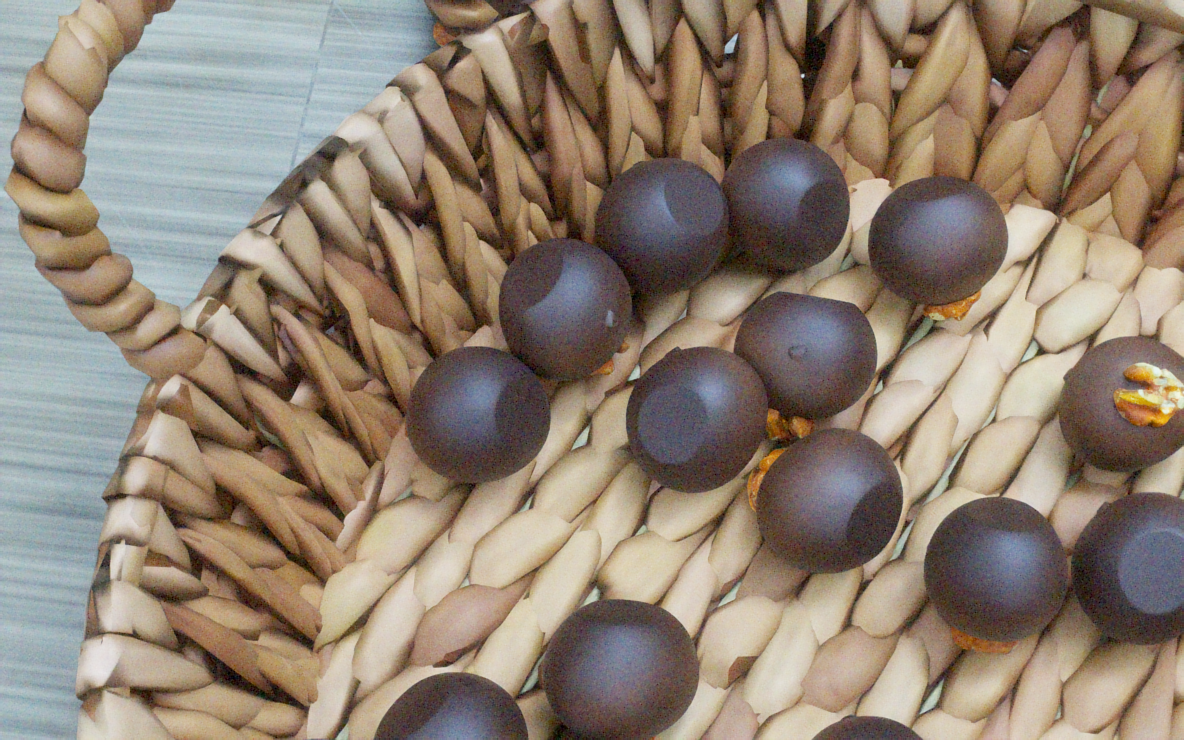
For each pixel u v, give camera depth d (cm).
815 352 42.1
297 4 52.8
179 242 48.6
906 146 47.8
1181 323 46.6
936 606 40.4
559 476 44.1
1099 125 46.2
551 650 39.0
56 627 43.0
